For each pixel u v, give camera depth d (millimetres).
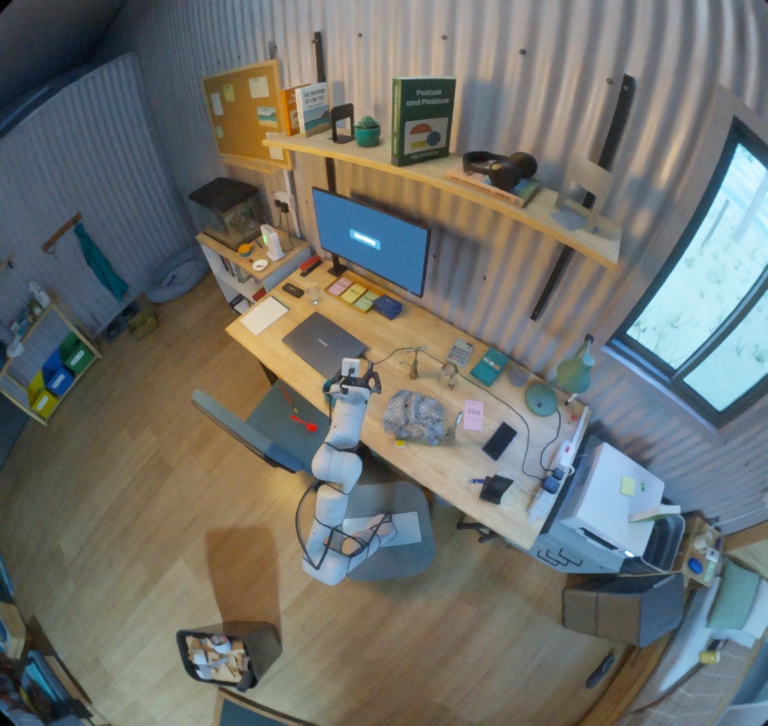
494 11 412
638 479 1008
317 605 1360
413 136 705
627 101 410
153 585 1281
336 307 1490
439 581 1447
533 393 1225
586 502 981
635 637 652
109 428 1844
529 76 535
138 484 1644
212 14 678
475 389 1260
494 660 1151
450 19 490
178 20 725
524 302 1114
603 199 549
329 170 1196
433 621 1318
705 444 855
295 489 1725
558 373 867
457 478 1067
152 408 1963
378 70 735
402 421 1168
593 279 856
